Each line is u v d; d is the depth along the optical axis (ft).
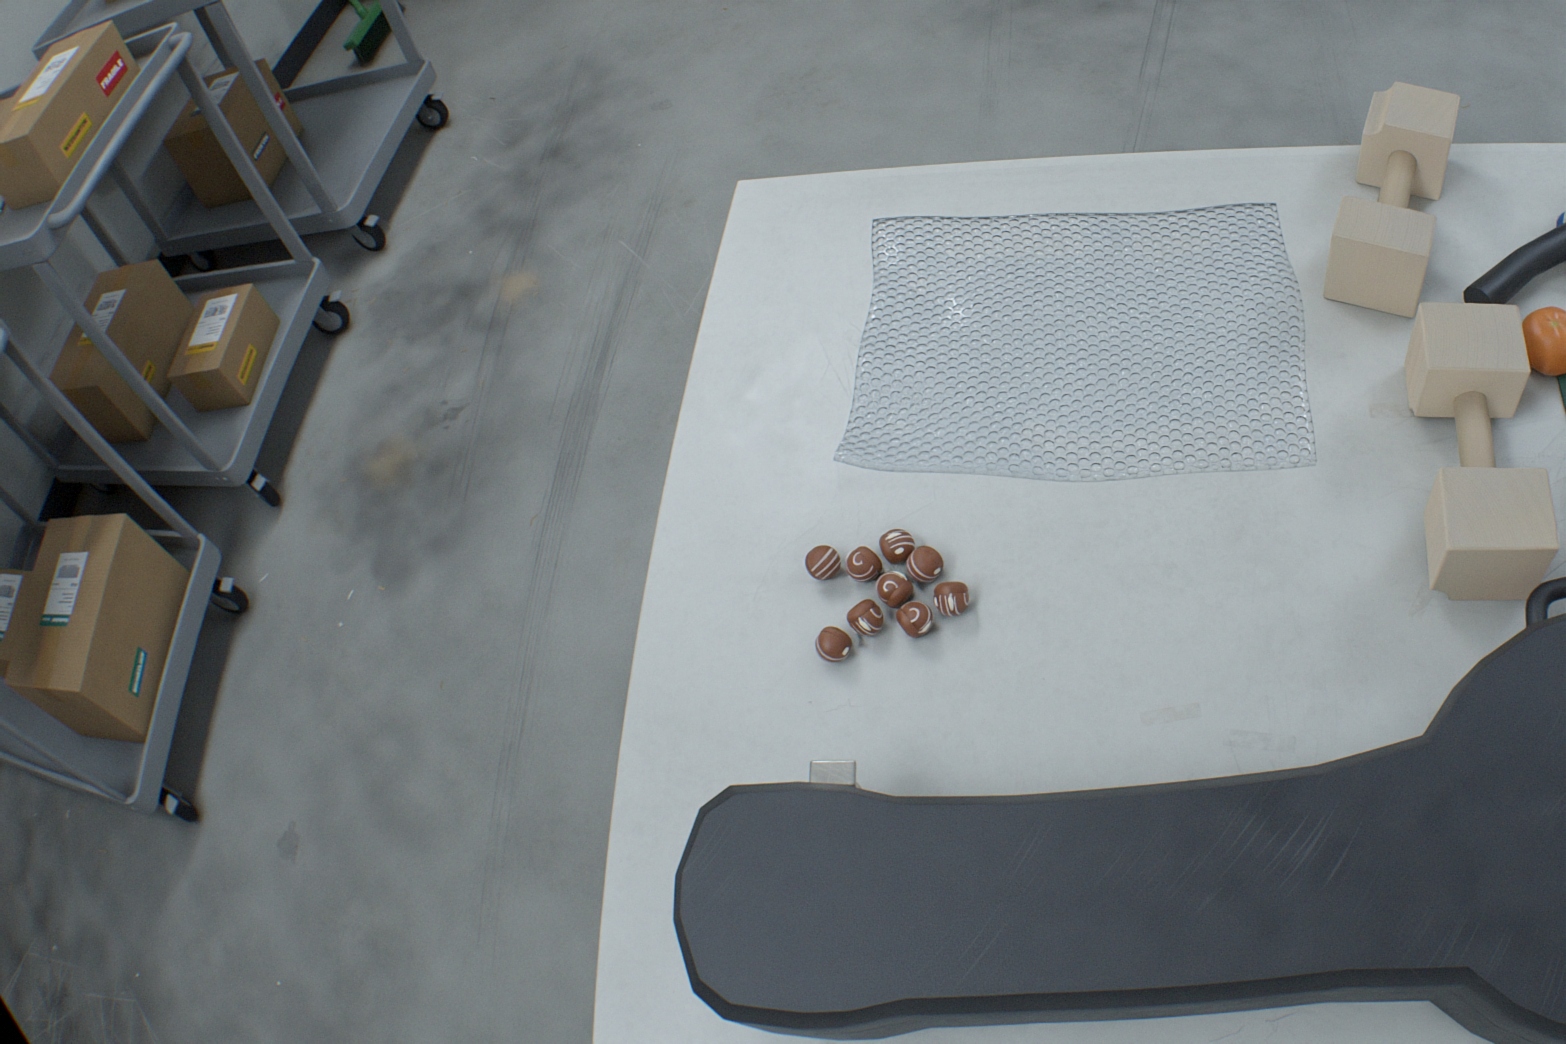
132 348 5.730
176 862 4.476
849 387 3.356
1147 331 3.451
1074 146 7.776
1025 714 2.719
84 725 4.289
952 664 2.806
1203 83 8.162
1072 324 3.477
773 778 2.612
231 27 5.532
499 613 5.651
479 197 7.809
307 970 4.224
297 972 4.205
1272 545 2.991
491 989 4.321
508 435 6.413
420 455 6.328
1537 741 2.206
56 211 3.960
